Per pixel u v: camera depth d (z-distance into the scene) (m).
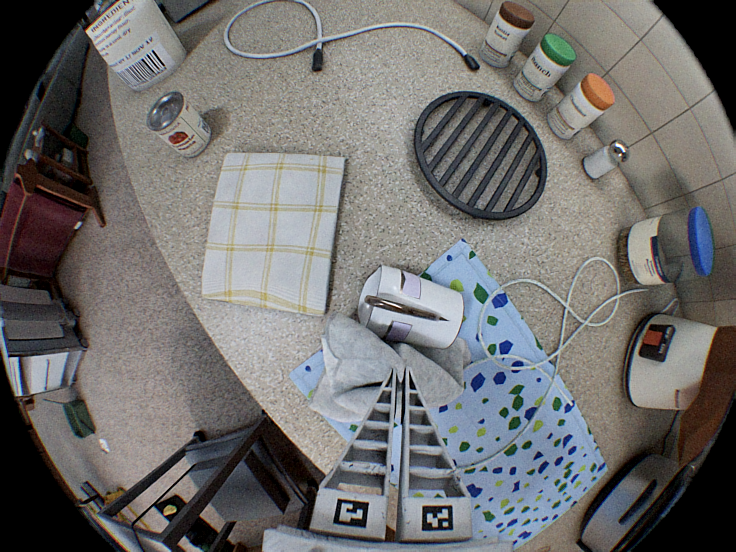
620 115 0.291
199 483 0.819
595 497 0.304
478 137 0.351
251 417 1.165
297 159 0.323
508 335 0.327
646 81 0.200
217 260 0.309
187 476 1.104
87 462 1.013
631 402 0.301
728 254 0.171
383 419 0.164
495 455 0.308
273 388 0.313
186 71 0.349
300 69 0.352
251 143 0.339
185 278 0.320
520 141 0.353
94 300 1.172
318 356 0.318
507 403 0.319
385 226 0.335
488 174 0.326
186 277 0.320
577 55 0.283
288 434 0.308
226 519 0.804
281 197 0.317
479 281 0.332
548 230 0.342
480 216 0.321
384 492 0.105
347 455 0.128
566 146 0.357
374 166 0.341
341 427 0.310
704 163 0.171
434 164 0.324
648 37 0.132
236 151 0.337
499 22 0.280
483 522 0.299
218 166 0.335
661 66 0.151
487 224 0.339
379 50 0.360
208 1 0.371
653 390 0.249
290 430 0.308
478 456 0.311
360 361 0.258
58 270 1.168
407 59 0.360
